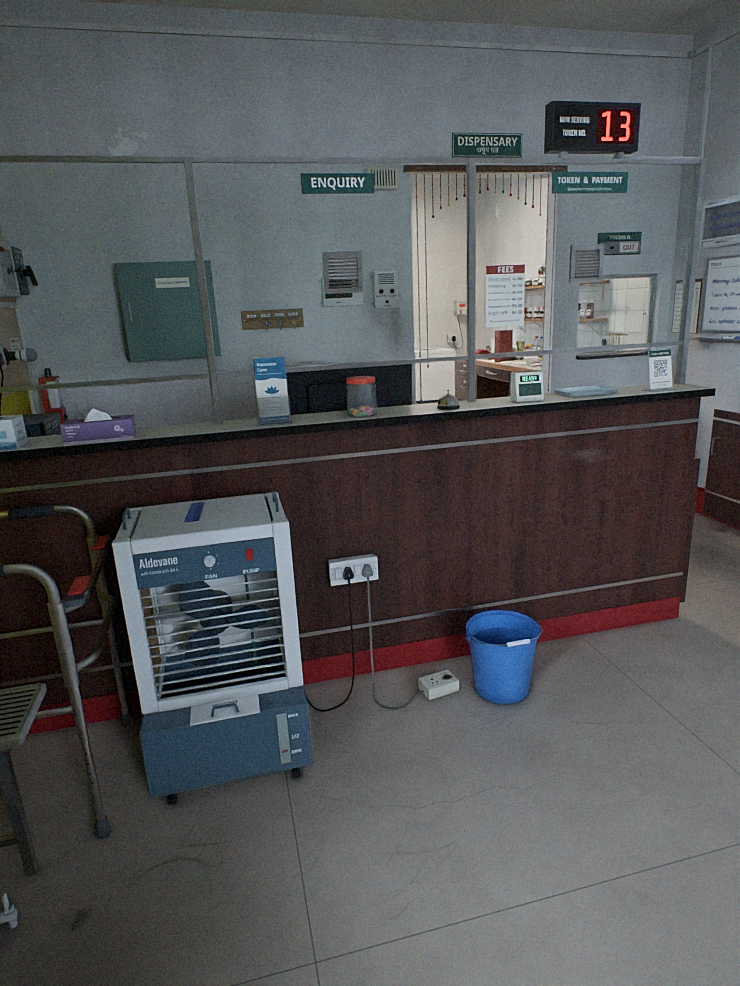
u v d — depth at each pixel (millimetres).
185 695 1767
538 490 2345
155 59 2961
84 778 1901
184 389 3397
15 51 2826
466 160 2052
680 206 3785
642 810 1682
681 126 3670
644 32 3471
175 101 3026
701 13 3270
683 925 1370
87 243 3099
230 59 3034
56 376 3081
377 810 1725
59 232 3058
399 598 2326
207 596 1787
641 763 1851
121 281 2997
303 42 3089
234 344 3397
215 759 1730
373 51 3174
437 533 2291
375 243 3432
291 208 3281
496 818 1679
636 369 4036
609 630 2598
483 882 1495
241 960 1342
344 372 2275
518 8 3113
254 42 3039
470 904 1442
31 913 1473
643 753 1891
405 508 2232
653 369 2313
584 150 2121
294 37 3063
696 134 3603
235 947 1370
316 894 1486
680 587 2640
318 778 1854
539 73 3398
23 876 1573
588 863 1532
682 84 3604
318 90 3162
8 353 2784
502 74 3353
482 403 2237
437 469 2221
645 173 3695
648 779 1788
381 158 1987
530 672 2153
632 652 2430
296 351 3486
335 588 2251
